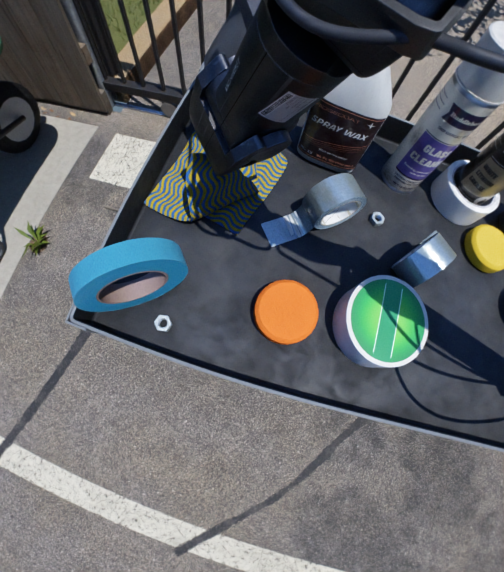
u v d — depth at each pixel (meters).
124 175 1.340
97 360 1.097
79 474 0.970
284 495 0.997
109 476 0.977
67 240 1.231
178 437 1.038
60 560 0.876
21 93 1.173
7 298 1.139
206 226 0.401
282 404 1.096
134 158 1.371
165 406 1.068
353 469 1.035
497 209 0.448
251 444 1.047
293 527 0.964
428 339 0.374
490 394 0.357
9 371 1.055
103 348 1.112
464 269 0.409
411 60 0.841
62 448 0.991
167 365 1.112
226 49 0.300
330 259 0.398
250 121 0.201
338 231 0.411
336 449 1.055
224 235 0.399
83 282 0.248
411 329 0.327
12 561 0.860
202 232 0.398
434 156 0.350
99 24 1.135
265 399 1.098
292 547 0.942
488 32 0.226
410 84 1.679
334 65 0.134
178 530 0.939
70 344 1.106
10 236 1.215
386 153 0.462
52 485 0.949
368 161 0.453
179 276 0.331
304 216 0.396
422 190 0.445
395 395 0.351
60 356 1.090
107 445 1.009
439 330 0.379
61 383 1.060
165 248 0.279
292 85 0.148
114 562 0.889
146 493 0.970
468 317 0.387
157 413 1.058
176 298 0.371
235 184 0.375
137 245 0.259
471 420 0.345
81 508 0.935
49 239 1.227
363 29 0.087
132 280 0.347
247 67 0.157
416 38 0.083
